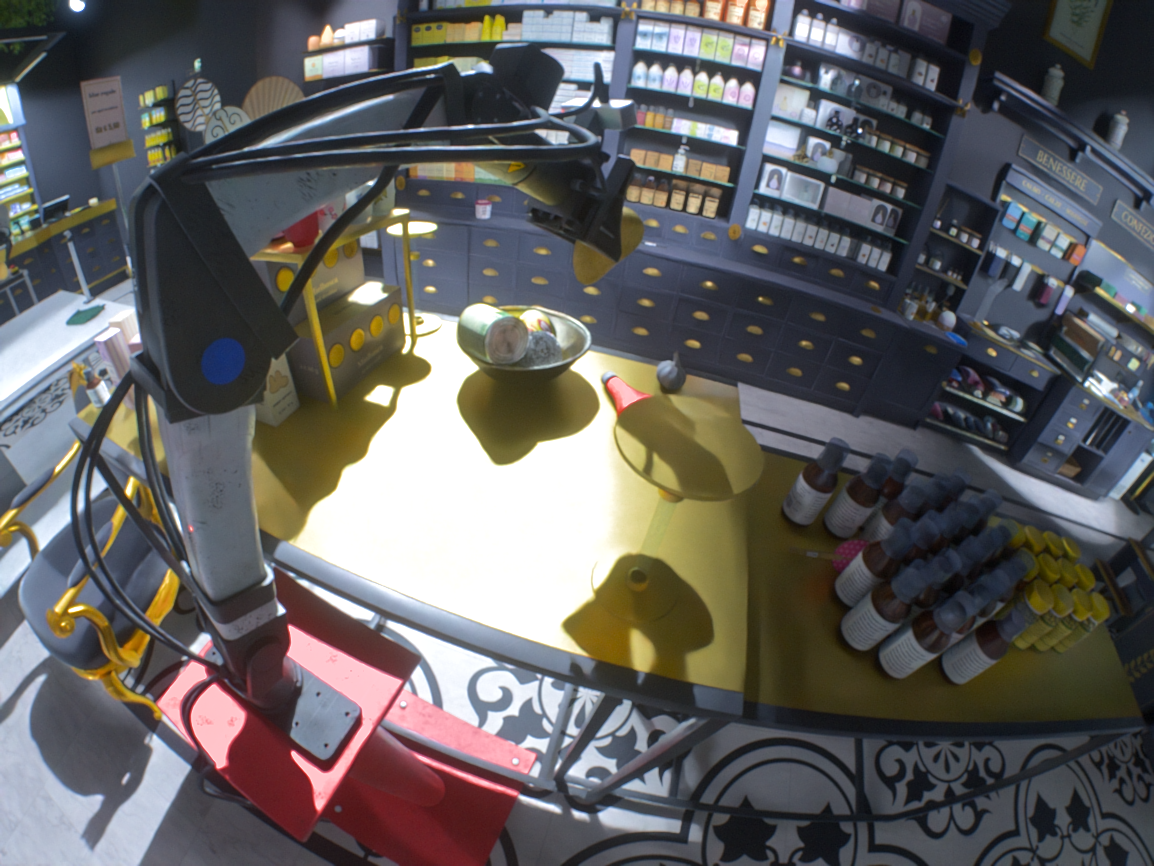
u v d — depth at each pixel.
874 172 2.064
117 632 0.794
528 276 2.902
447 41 2.182
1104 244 1.731
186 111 0.376
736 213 2.466
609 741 1.202
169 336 0.159
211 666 0.296
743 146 2.408
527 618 0.434
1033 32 1.192
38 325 1.187
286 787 0.295
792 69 1.861
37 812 0.500
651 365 0.859
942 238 2.314
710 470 0.316
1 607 0.921
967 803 0.917
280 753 0.319
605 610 0.450
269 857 0.742
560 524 0.534
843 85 1.889
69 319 1.183
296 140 0.186
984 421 2.921
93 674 0.737
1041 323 2.310
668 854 0.928
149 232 0.135
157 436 0.550
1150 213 1.385
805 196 2.386
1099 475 2.262
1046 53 1.230
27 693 0.754
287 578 0.474
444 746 1.087
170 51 2.529
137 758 0.804
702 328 2.802
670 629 0.438
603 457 0.636
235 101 2.259
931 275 2.496
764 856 0.906
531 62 0.303
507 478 0.584
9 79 1.706
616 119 0.364
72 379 0.823
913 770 1.065
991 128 1.738
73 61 2.479
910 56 1.570
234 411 0.220
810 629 0.557
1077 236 1.813
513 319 0.632
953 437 2.840
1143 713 0.898
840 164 2.198
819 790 1.059
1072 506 2.331
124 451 0.512
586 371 0.813
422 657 1.348
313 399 0.667
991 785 0.628
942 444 2.734
